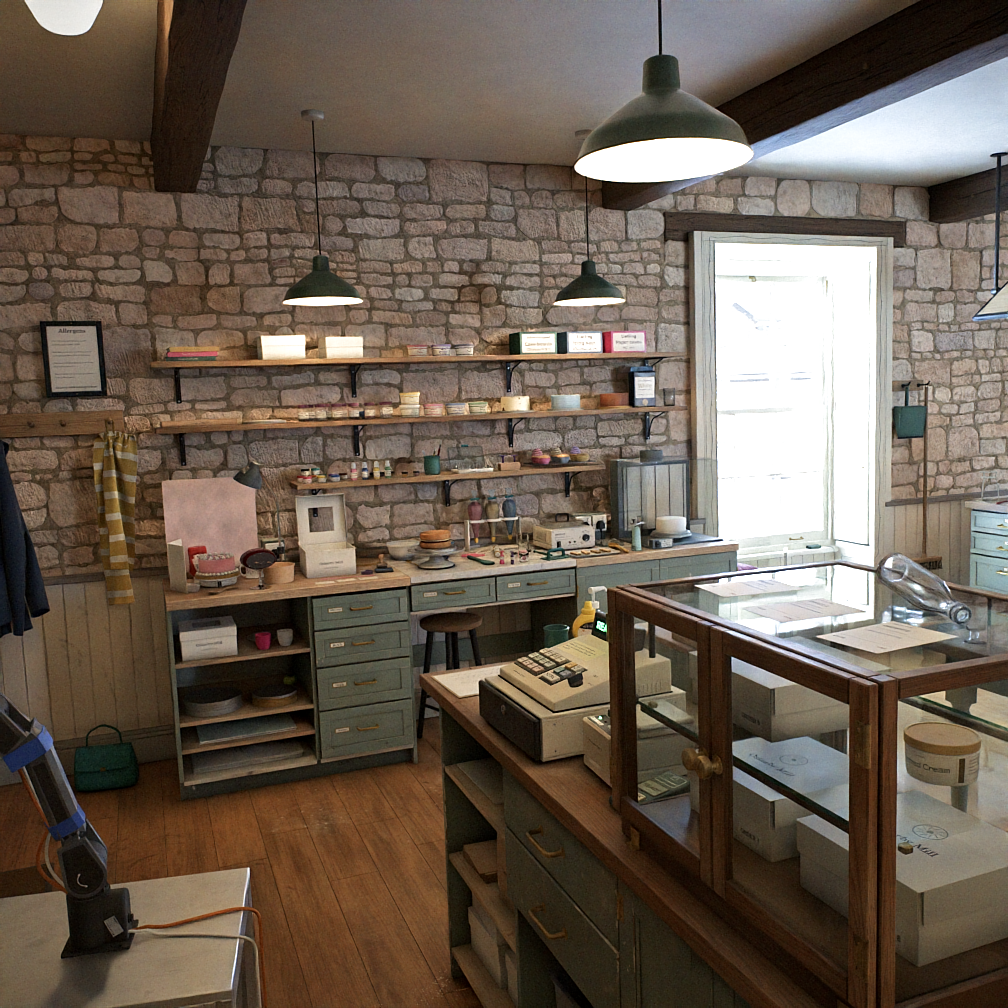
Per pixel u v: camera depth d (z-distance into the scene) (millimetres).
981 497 5927
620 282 5409
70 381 4403
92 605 4515
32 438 4403
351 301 4333
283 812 4026
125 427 4541
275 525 4843
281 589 4199
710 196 5574
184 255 4564
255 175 4654
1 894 3402
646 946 1609
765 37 3429
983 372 6450
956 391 6377
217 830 3877
